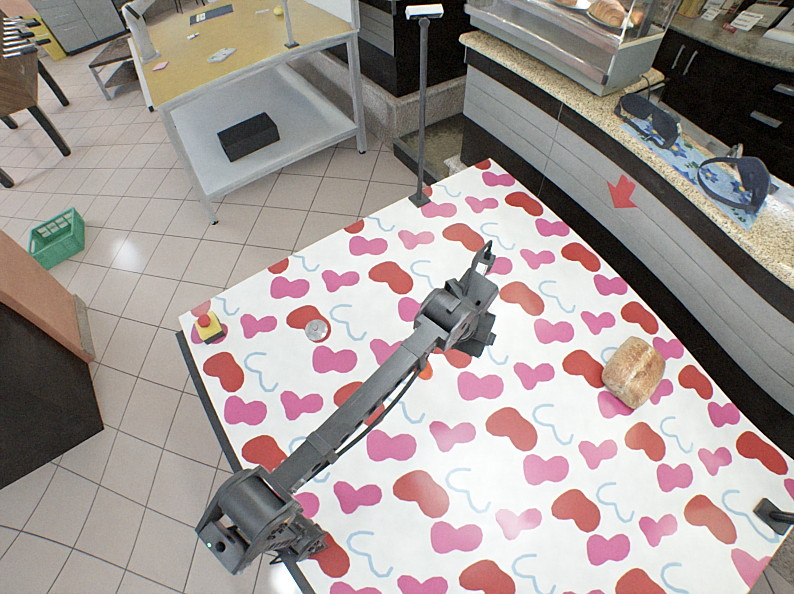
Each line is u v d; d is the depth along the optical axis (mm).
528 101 1406
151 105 1671
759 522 833
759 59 1775
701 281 1103
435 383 1118
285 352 1180
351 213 2413
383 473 991
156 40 2168
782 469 897
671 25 2031
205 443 1708
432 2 1942
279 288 1300
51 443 1532
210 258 2275
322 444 508
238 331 1220
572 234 1384
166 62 1908
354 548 887
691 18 2098
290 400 1102
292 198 2501
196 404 1809
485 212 1446
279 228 2372
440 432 1044
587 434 1013
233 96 2814
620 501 901
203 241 2347
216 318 1194
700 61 2017
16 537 1434
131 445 1685
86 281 2227
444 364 1147
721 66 1936
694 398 1033
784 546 1205
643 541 834
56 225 2386
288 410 1086
